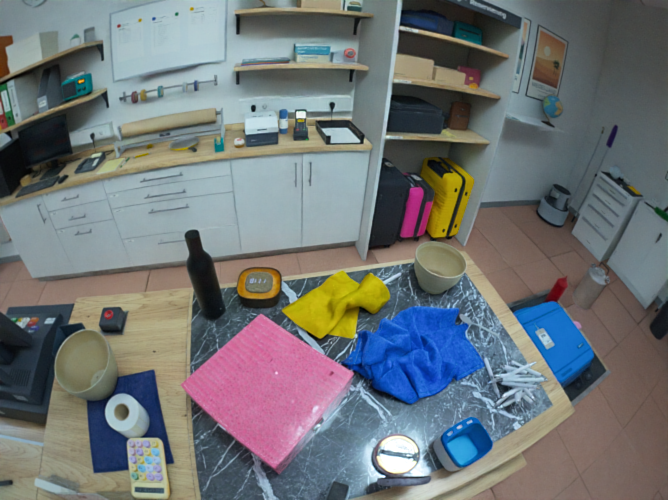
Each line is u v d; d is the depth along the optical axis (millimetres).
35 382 457
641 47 1658
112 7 1165
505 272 2414
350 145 1902
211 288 709
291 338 660
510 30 1556
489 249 2655
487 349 756
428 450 539
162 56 1545
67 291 1805
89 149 1727
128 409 481
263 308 830
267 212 2068
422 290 927
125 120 1729
